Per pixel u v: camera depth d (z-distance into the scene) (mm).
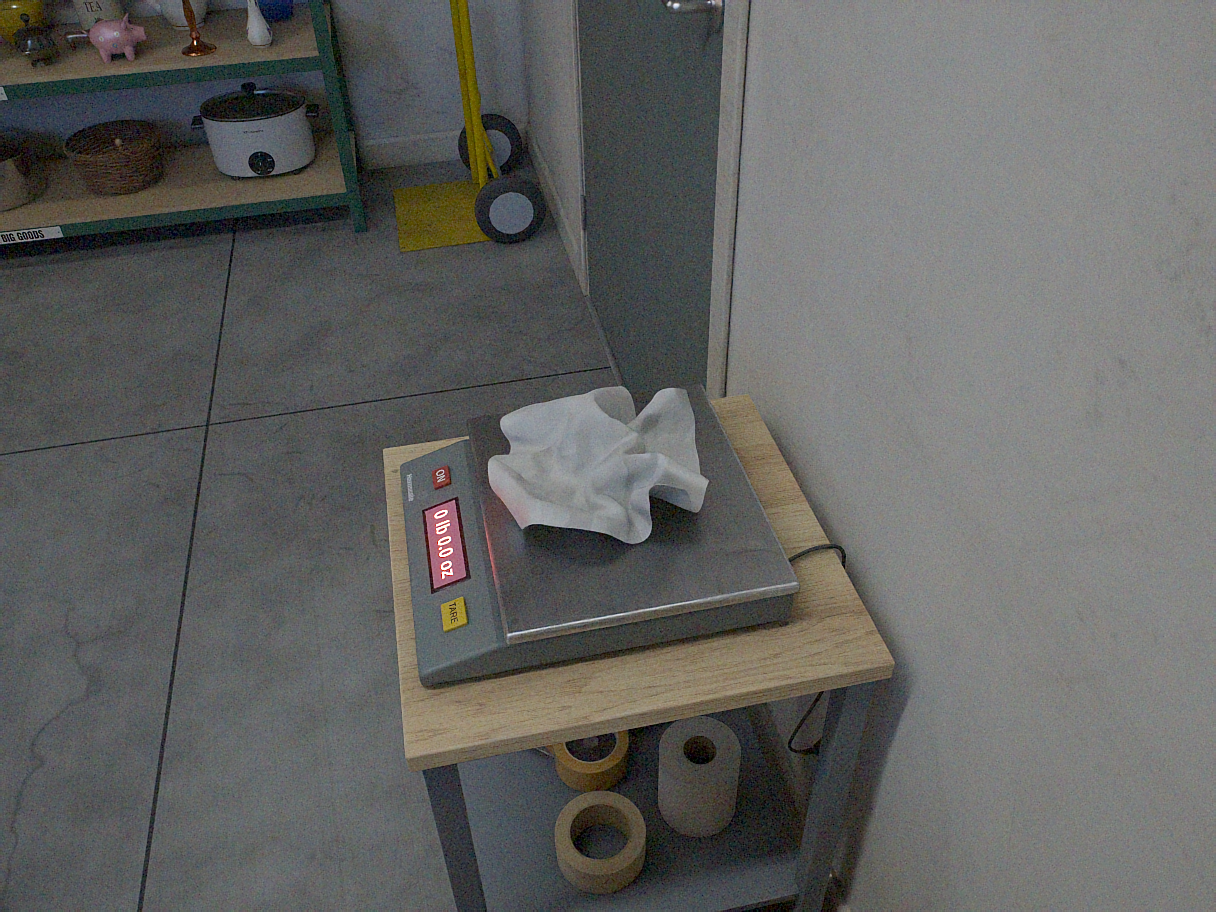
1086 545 688
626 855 1259
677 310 1732
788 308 1189
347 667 1749
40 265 2867
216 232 2994
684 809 1291
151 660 1771
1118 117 592
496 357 2460
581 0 2144
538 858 1309
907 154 849
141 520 2046
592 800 1318
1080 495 686
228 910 1426
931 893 1041
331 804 1549
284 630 1816
